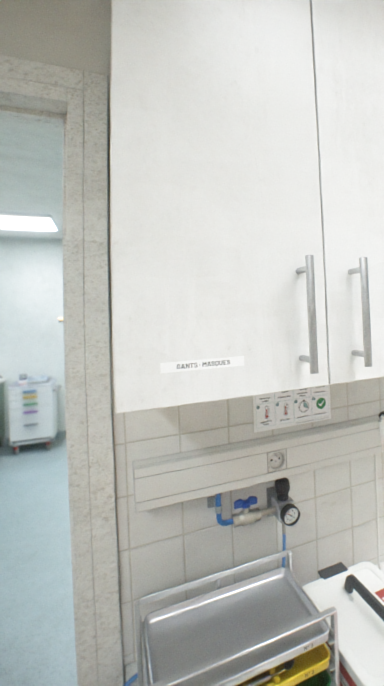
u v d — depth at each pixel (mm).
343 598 747
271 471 809
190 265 478
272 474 809
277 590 704
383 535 991
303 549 885
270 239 529
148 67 468
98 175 726
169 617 645
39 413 4344
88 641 670
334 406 945
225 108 511
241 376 499
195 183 487
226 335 494
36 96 685
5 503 3106
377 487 990
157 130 469
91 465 692
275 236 533
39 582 2138
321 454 865
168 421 769
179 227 475
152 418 756
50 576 2190
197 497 737
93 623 675
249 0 536
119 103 451
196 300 479
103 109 736
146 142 462
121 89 452
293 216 547
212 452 767
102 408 707
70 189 703
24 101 697
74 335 693
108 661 681
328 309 564
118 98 450
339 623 684
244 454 784
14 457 4184
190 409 791
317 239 563
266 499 852
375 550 977
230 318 497
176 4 488
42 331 4865
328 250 570
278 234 535
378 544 942
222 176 503
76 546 672
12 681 1525
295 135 557
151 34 472
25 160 2520
